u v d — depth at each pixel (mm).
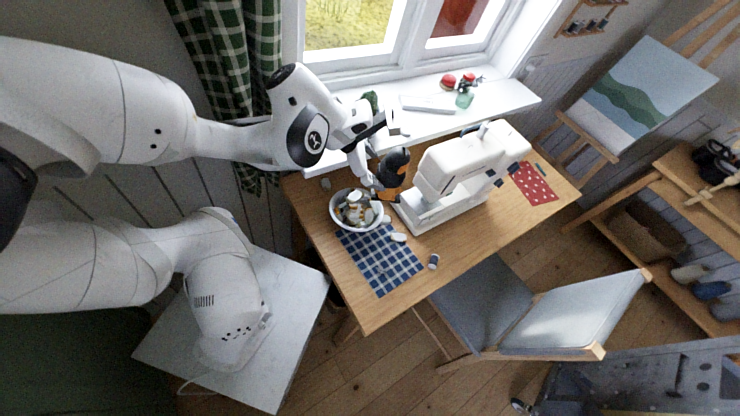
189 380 679
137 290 364
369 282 851
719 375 883
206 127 447
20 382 521
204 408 1192
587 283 1013
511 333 1023
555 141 2425
